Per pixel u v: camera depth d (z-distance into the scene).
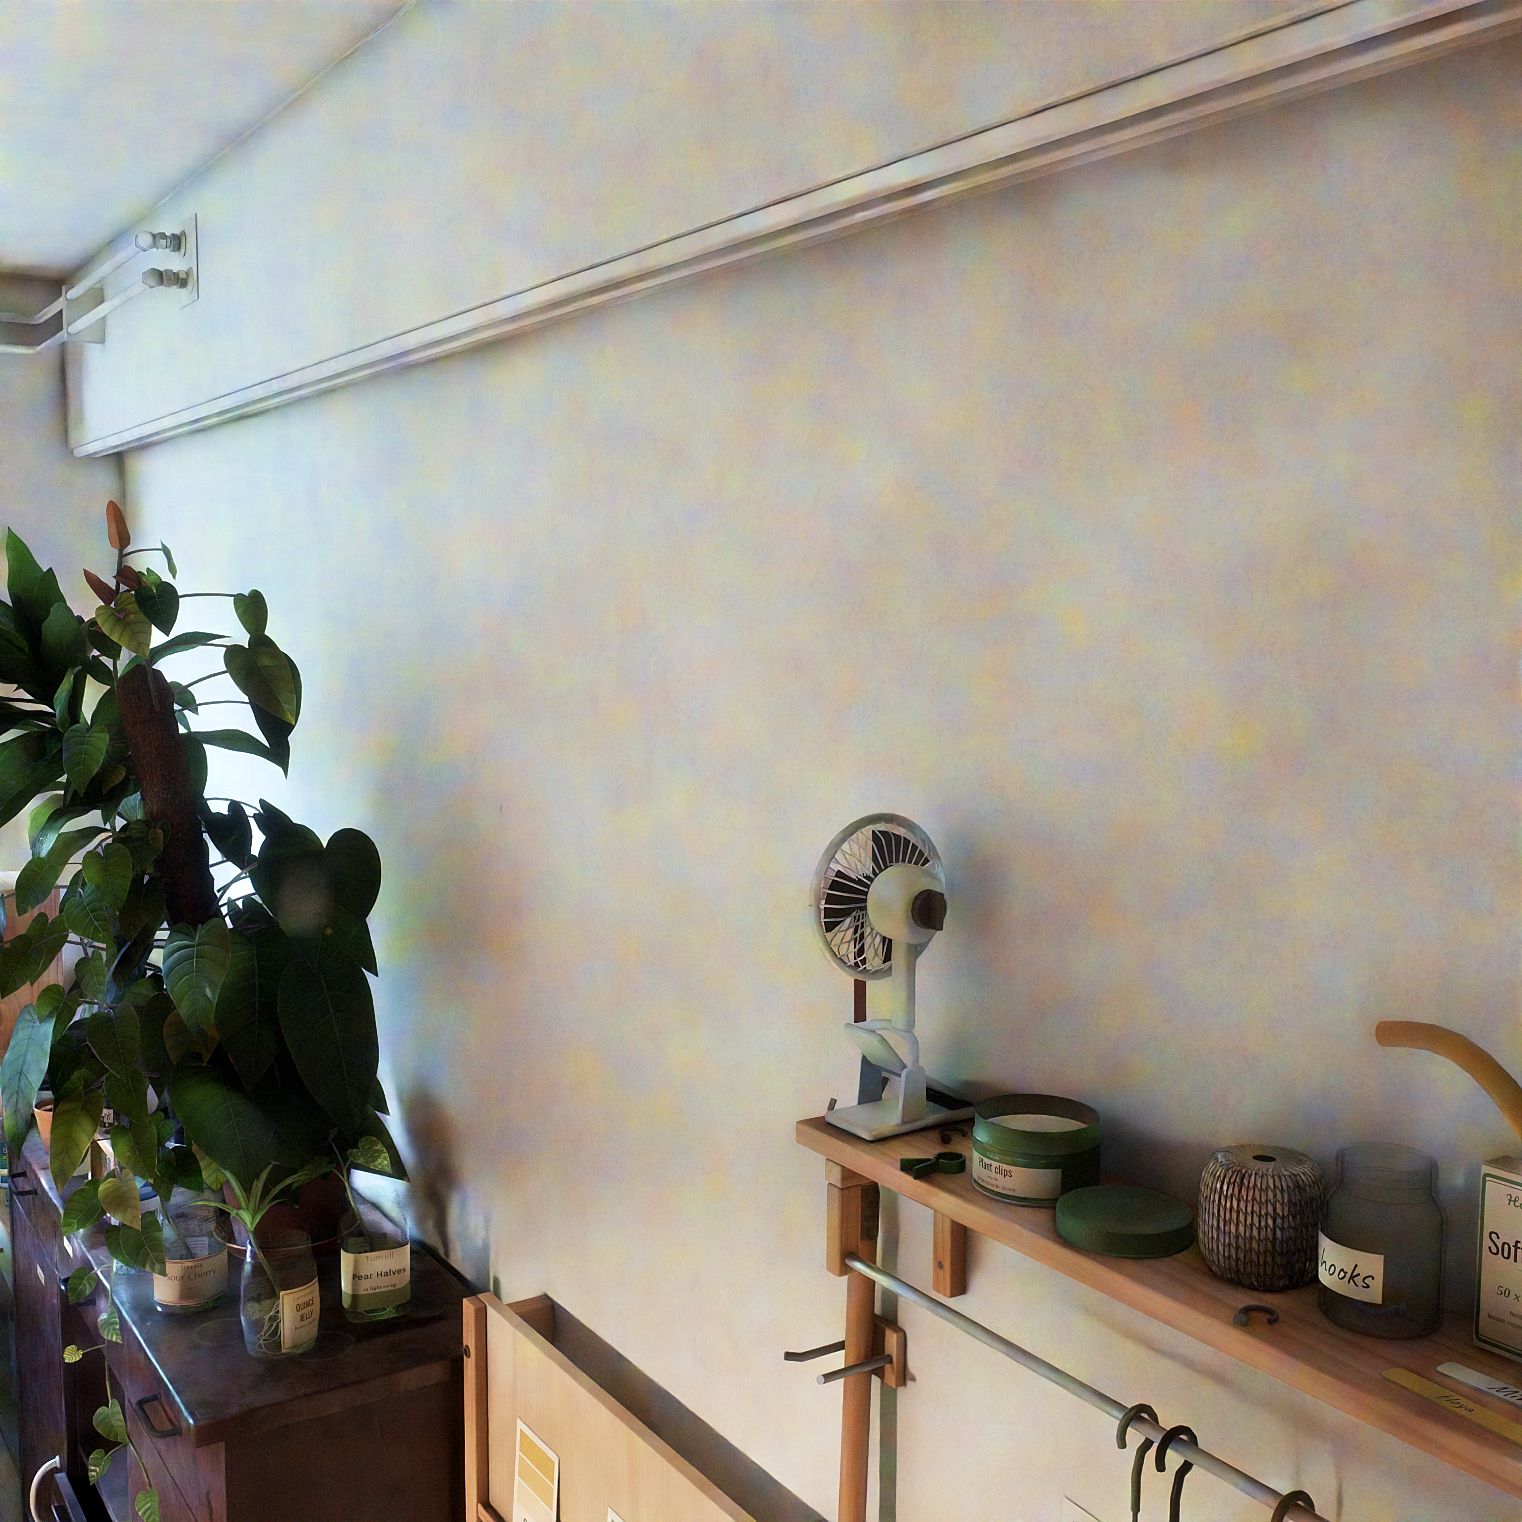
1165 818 1.139
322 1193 2.291
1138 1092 1.173
